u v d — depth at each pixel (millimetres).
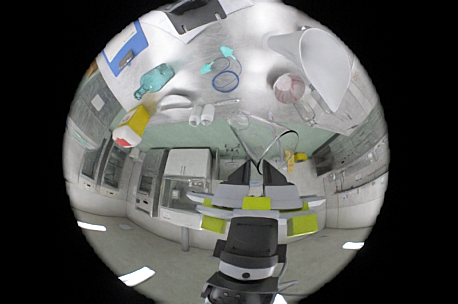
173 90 279
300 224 60
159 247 1237
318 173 2108
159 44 105
